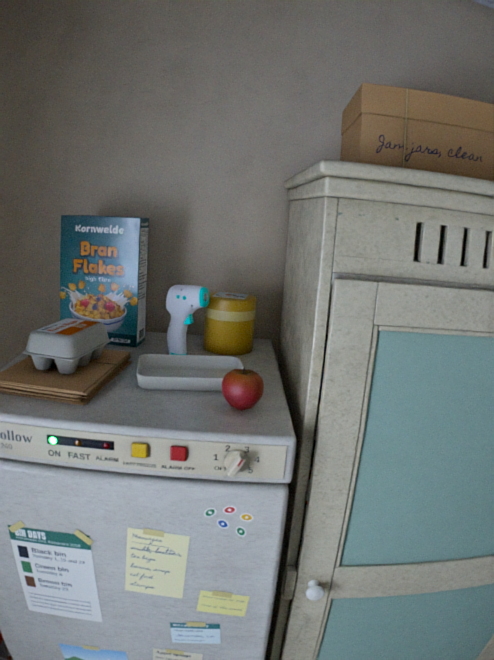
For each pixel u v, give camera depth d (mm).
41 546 803
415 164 889
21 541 802
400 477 834
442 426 814
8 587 829
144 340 1235
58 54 1215
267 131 1261
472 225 758
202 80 1234
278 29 1203
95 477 774
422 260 771
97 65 1223
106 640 853
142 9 1190
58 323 963
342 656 931
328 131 1259
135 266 1139
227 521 787
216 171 1283
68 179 1287
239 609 827
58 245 1323
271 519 786
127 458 764
